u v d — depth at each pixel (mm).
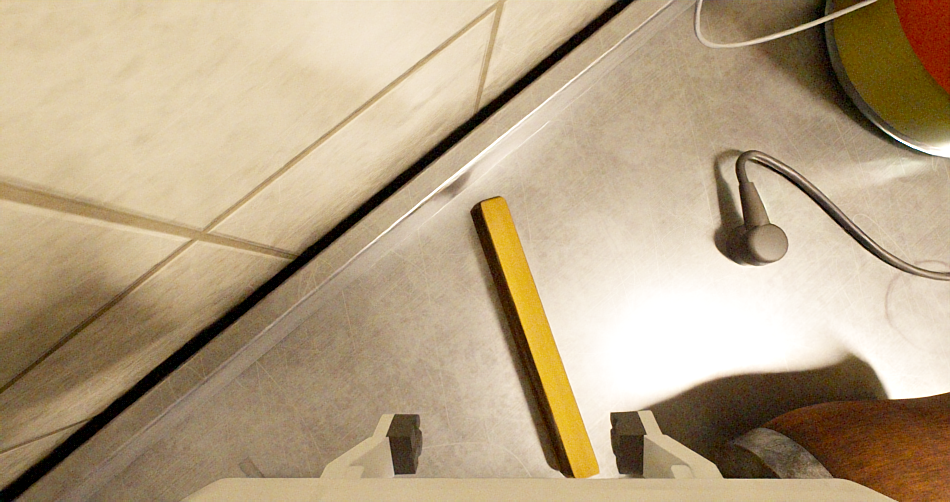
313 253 332
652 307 384
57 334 167
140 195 133
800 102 407
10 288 127
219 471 353
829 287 395
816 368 388
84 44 84
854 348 392
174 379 281
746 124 402
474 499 137
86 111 96
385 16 145
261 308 287
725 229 393
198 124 125
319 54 137
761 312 389
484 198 383
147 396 279
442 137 314
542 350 352
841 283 396
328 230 308
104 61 90
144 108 107
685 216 392
